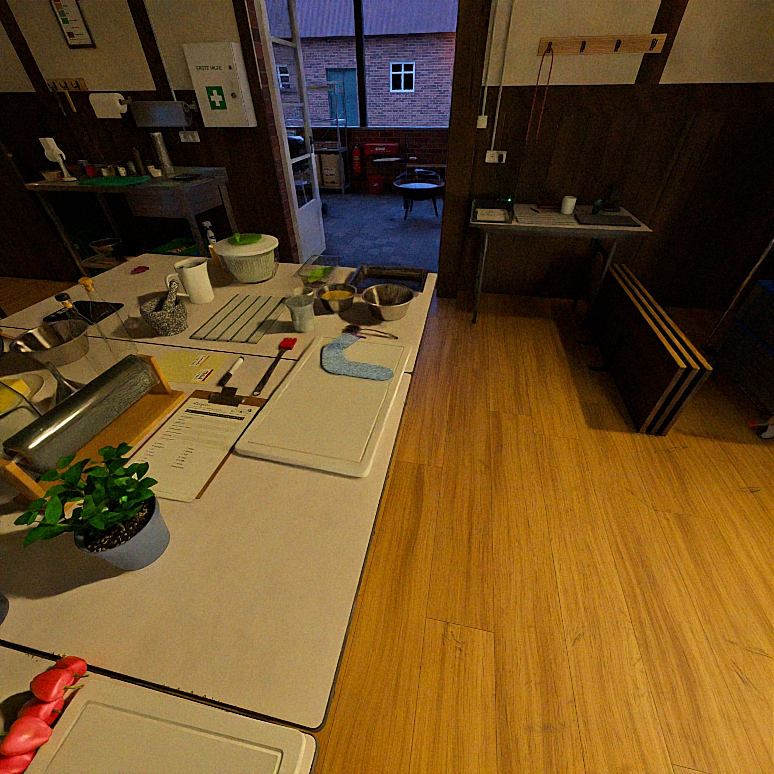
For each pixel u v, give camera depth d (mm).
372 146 6092
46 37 2649
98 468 555
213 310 1392
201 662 523
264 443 827
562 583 1296
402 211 5536
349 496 739
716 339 2581
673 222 2608
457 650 1141
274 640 543
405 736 989
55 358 1074
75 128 3020
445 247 2865
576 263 2914
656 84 2180
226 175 2986
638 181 2496
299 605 580
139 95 2769
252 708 483
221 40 2458
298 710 481
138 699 476
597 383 2196
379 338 1222
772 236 2544
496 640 1162
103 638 547
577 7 2047
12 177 2892
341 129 6263
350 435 845
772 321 1794
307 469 793
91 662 523
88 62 2697
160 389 967
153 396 967
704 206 2513
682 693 1056
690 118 2245
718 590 1274
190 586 604
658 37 2047
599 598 1257
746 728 997
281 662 522
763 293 1876
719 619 1204
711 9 1957
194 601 586
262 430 860
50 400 981
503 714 1023
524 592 1274
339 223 5031
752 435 1852
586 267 2734
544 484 1627
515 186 2659
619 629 1183
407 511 1526
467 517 1502
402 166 6443
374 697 1053
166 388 960
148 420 895
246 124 2619
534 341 2576
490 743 977
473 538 1431
